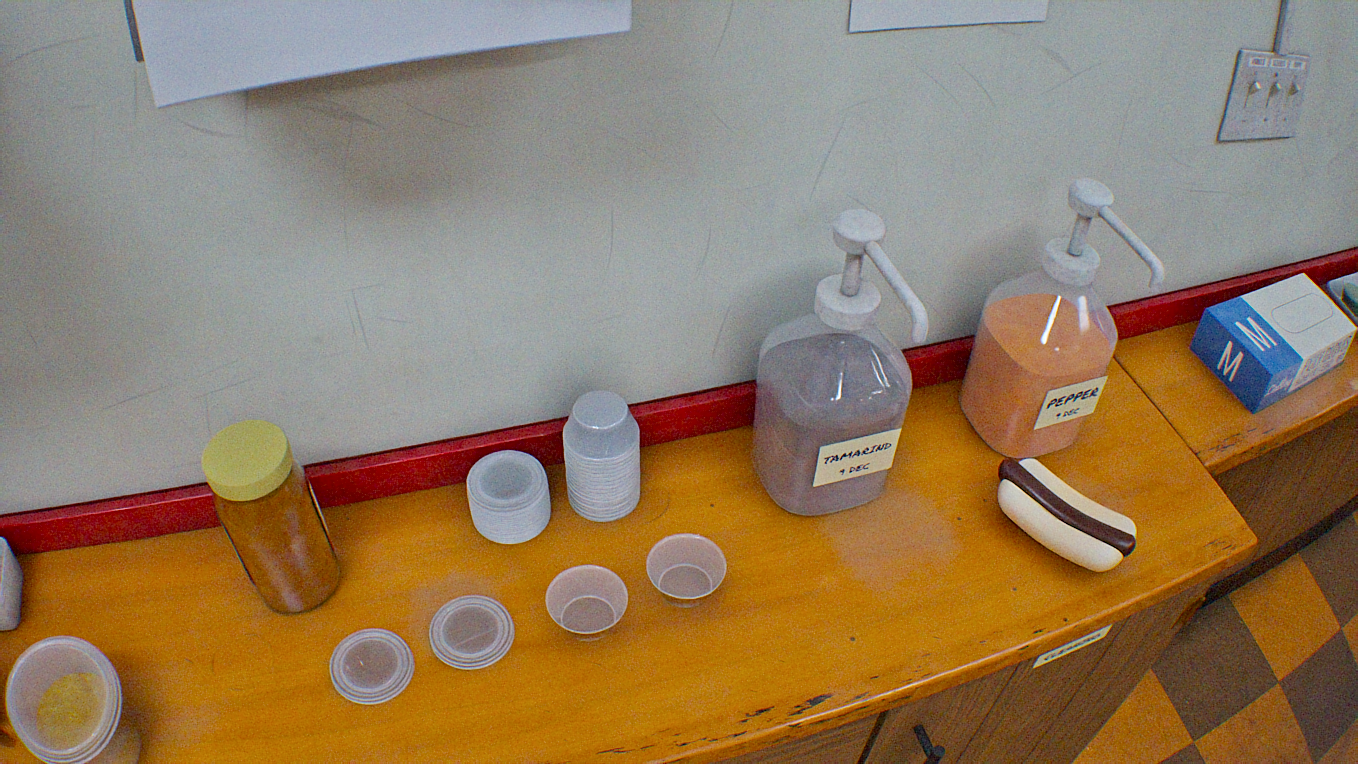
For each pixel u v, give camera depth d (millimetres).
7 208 570
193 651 700
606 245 751
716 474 865
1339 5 795
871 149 762
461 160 667
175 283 658
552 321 785
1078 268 769
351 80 604
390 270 709
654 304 804
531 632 732
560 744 656
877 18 681
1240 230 984
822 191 776
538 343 796
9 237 584
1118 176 864
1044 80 763
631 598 759
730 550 797
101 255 622
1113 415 917
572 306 781
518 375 812
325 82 599
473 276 734
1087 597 744
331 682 688
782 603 754
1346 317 951
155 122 575
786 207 777
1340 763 1306
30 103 530
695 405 873
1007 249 883
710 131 710
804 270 827
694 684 696
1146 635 873
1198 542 781
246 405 749
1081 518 764
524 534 798
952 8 691
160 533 790
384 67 605
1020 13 709
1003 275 906
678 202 744
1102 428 903
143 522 775
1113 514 759
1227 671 1625
